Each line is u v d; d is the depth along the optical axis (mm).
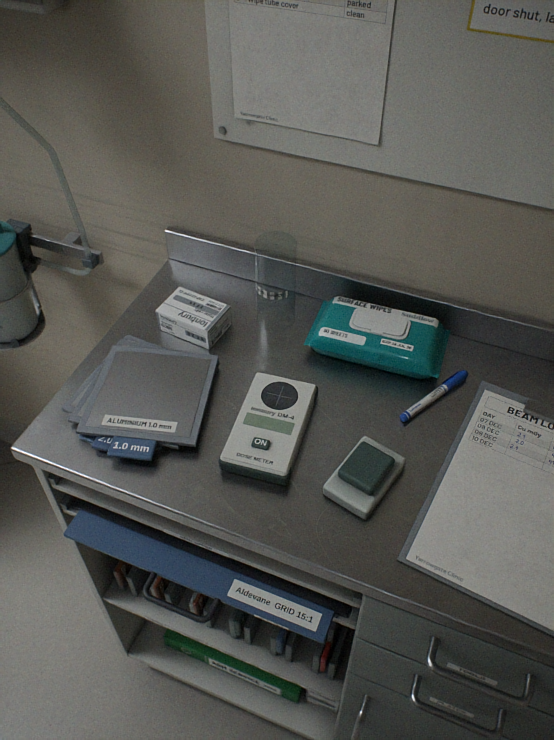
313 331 1014
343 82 847
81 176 1149
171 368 962
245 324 1056
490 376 982
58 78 1024
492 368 993
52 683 1531
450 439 903
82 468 869
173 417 901
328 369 990
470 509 825
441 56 782
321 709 1396
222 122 959
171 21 887
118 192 1141
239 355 1010
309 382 973
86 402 927
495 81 778
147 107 997
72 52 982
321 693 1150
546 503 830
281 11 816
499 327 995
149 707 1498
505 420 920
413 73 807
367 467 827
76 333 1489
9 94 1085
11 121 1124
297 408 901
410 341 963
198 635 1215
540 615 735
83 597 1672
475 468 866
